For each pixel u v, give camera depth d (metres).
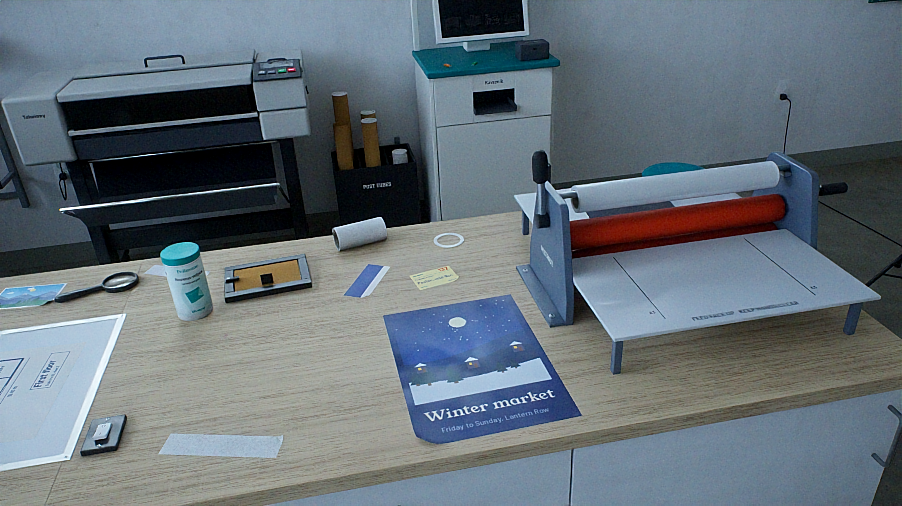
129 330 1.531
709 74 3.905
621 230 1.503
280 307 1.584
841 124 4.230
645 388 1.280
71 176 3.112
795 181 1.530
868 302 3.016
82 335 1.524
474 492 1.235
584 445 1.203
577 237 1.489
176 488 1.122
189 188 3.225
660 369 1.326
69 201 3.552
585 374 1.324
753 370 1.310
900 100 4.230
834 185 1.585
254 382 1.351
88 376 1.394
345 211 3.538
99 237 3.268
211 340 1.483
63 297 1.642
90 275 1.760
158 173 3.194
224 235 3.426
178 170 3.206
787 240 1.534
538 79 3.201
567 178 4.042
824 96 4.115
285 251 1.823
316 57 3.453
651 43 3.754
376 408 1.268
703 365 1.330
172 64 3.078
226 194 2.928
